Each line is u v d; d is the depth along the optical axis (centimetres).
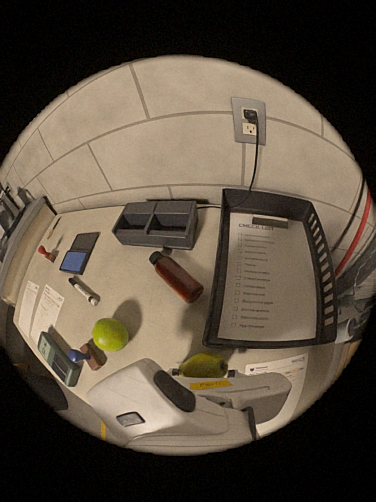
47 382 62.9
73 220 54.5
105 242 43.2
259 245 32.7
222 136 26.8
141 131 28.7
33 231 51.9
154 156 35.0
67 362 23.2
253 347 22.3
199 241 37.2
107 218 49.0
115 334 23.9
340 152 13.9
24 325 32.5
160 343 26.8
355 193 19.4
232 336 24.5
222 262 32.9
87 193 50.7
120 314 31.2
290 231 32.9
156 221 37.8
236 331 24.8
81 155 35.4
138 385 5.9
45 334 27.4
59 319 32.5
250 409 5.8
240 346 23.3
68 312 33.3
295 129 18.0
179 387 7.0
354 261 41.5
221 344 24.3
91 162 37.9
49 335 28.8
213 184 39.3
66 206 59.7
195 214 36.1
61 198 54.9
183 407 5.1
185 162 35.2
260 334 23.5
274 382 10.8
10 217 42.2
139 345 27.1
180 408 5.1
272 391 8.3
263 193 33.8
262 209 37.9
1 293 30.2
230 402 9.1
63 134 27.0
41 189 50.0
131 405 5.3
